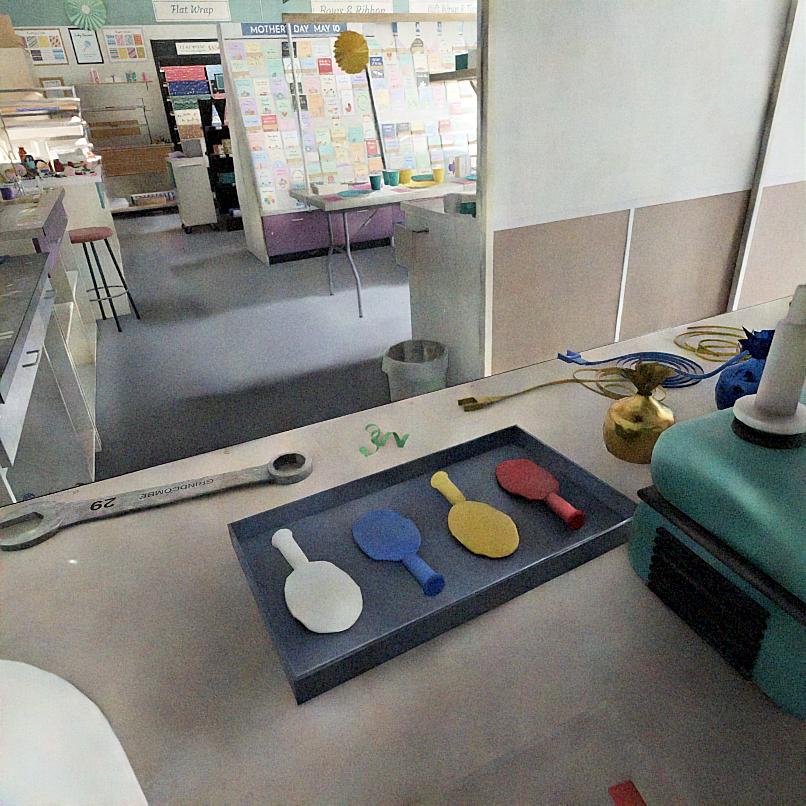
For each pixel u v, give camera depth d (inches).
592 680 14.13
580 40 69.62
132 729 13.69
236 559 18.68
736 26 78.49
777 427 12.91
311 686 13.97
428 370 82.43
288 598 16.55
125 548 19.48
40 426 73.85
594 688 13.94
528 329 84.00
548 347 87.04
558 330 86.55
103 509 21.01
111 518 20.99
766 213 95.95
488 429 25.04
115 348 137.40
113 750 5.66
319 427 26.05
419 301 95.58
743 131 86.52
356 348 128.61
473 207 79.52
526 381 28.99
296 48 190.24
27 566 18.96
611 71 73.06
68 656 15.67
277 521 19.70
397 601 16.57
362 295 163.85
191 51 307.97
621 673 14.26
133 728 13.71
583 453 22.96
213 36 312.67
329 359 123.93
